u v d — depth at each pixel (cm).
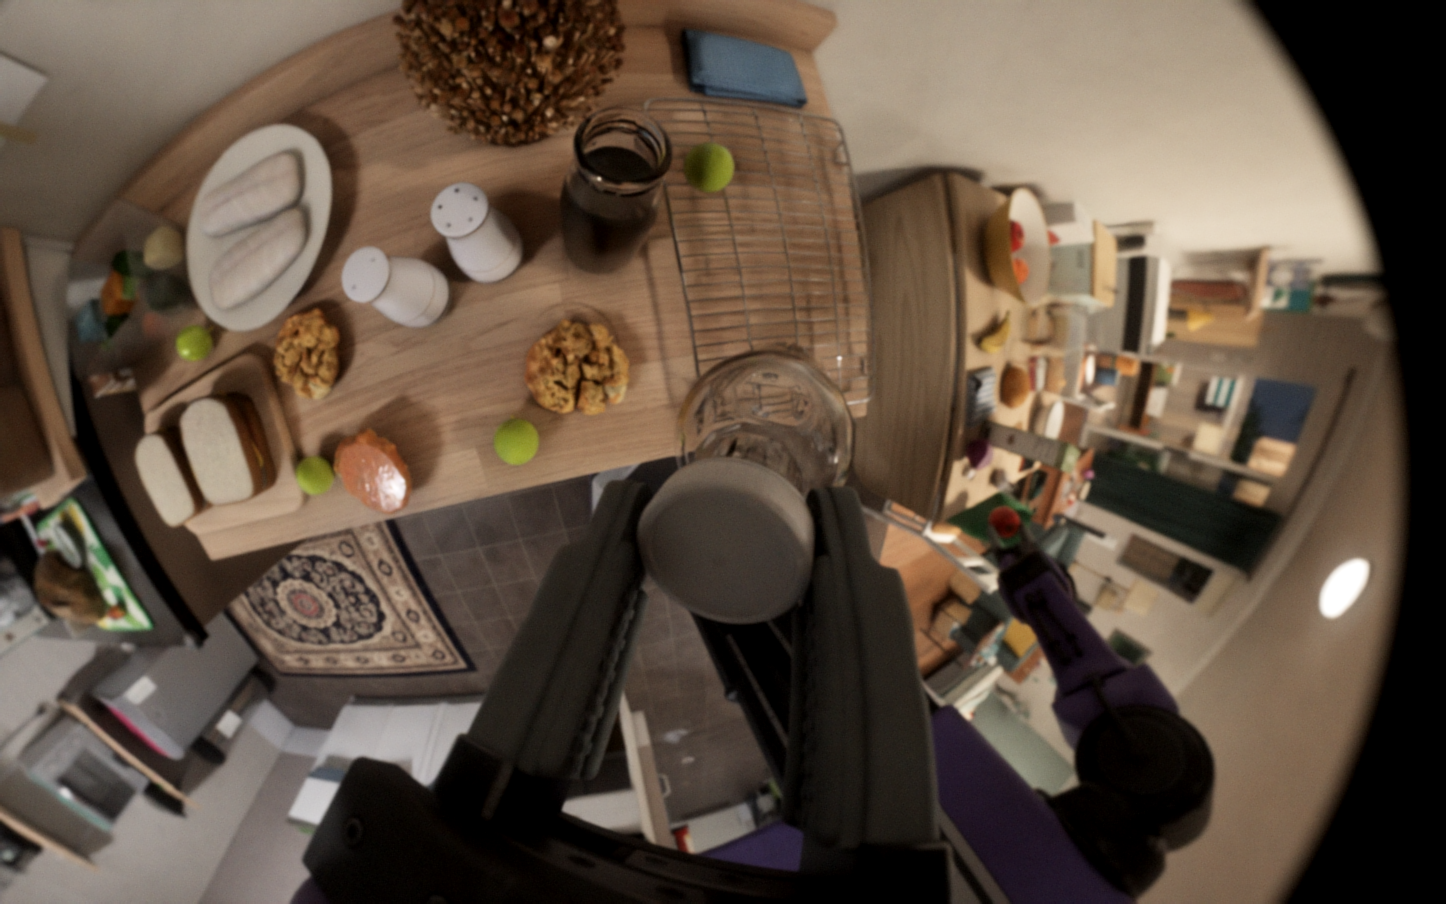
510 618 141.9
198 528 23.2
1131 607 105.6
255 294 17.5
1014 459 58.9
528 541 128.9
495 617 140.7
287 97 10.9
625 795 98.1
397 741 124.1
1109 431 151.6
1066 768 145.4
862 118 26.3
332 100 13.3
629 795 97.9
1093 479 173.0
